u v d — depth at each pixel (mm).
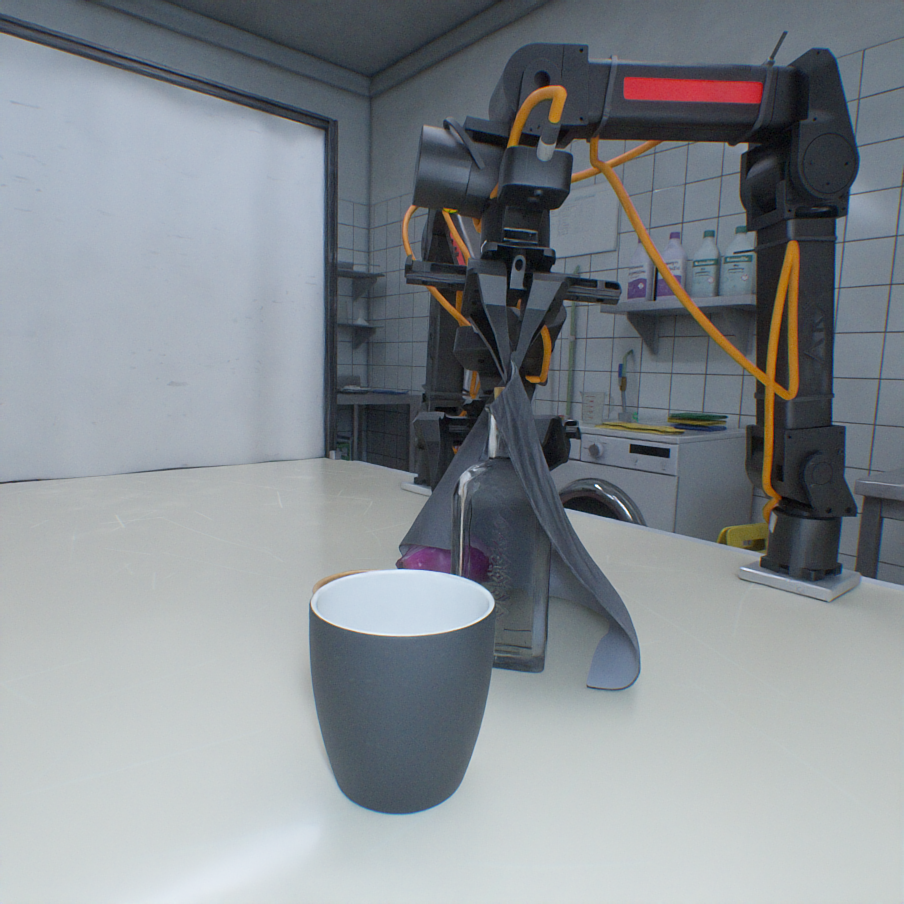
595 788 310
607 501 2170
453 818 286
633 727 364
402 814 288
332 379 1352
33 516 804
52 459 1054
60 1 3049
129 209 1082
